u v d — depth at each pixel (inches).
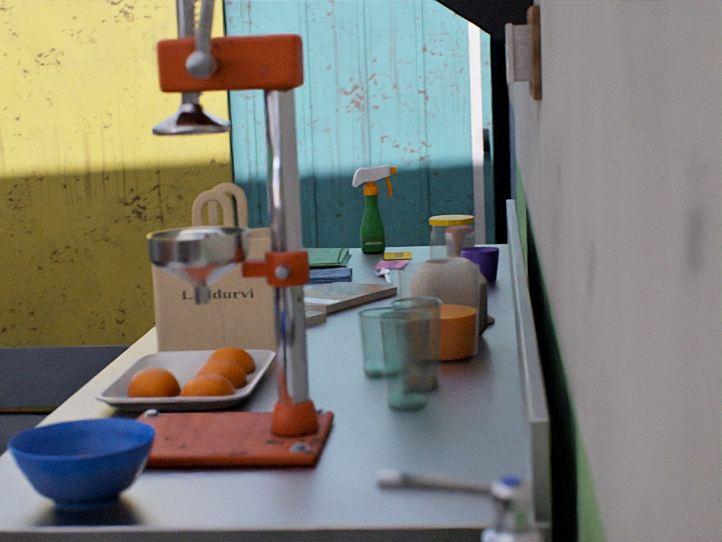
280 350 63.42
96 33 195.04
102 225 199.11
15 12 195.58
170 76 61.35
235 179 198.37
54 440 59.32
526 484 35.89
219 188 86.45
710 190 18.33
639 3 26.29
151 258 62.65
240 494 57.32
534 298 105.26
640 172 27.01
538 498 52.23
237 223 199.30
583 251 45.19
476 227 196.45
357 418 68.42
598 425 40.42
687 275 20.77
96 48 195.36
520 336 68.50
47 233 199.99
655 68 24.05
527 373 59.11
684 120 20.62
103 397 71.09
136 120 196.41
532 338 66.03
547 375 81.66
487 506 54.55
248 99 196.30
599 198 37.71
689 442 21.02
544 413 52.60
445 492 35.94
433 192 196.23
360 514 54.24
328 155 196.72
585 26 41.23
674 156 21.88
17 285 201.54
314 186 197.55
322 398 72.65
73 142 197.66
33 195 199.32
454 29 192.59
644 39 25.63
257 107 196.56
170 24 193.96
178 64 61.24
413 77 194.06
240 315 82.81
